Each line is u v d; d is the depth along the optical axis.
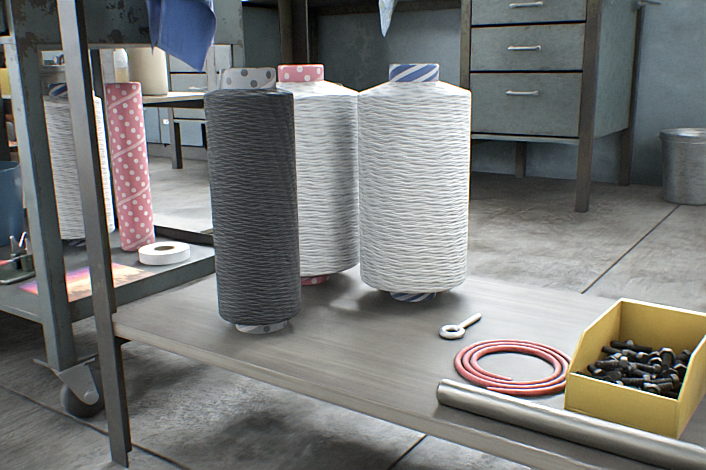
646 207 2.600
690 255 1.982
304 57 1.215
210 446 1.050
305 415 1.136
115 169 1.379
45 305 1.036
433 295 1.017
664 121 2.942
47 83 1.836
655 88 2.934
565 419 0.630
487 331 0.890
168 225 1.930
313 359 0.817
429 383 0.752
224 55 3.347
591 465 0.598
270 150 0.824
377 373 0.778
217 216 0.856
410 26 3.508
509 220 2.437
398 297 1.011
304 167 0.989
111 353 0.957
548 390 0.721
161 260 1.309
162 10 1.048
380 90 0.923
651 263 1.914
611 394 0.658
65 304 1.046
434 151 0.908
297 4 1.199
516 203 2.711
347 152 1.016
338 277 1.119
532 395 0.718
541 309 0.963
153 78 1.759
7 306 1.108
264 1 3.308
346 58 3.763
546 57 2.488
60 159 1.381
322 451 1.031
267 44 3.497
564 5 2.415
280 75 1.022
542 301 0.994
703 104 2.846
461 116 0.920
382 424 1.104
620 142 3.061
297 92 0.976
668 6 2.839
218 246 0.868
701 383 0.693
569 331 0.886
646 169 3.024
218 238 0.864
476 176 3.326
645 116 2.980
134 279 1.218
